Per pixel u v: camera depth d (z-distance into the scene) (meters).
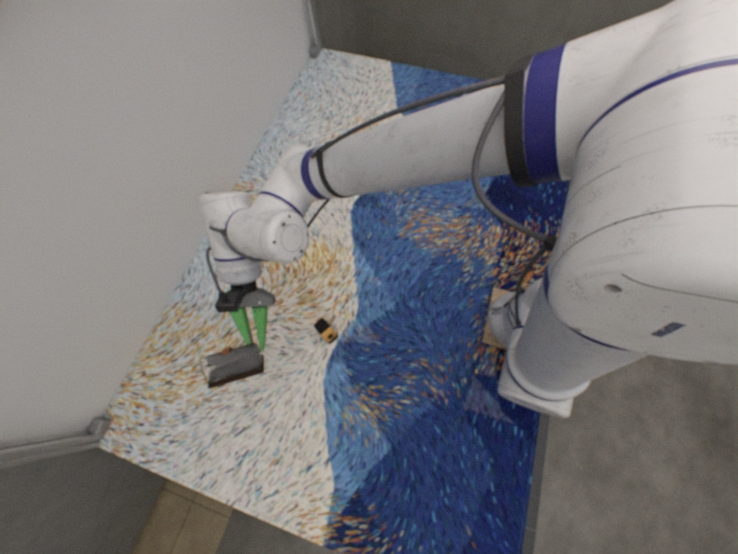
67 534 1.022
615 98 0.211
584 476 1.443
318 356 0.937
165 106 0.803
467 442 0.843
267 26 1.089
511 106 0.270
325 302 0.998
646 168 0.165
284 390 0.905
